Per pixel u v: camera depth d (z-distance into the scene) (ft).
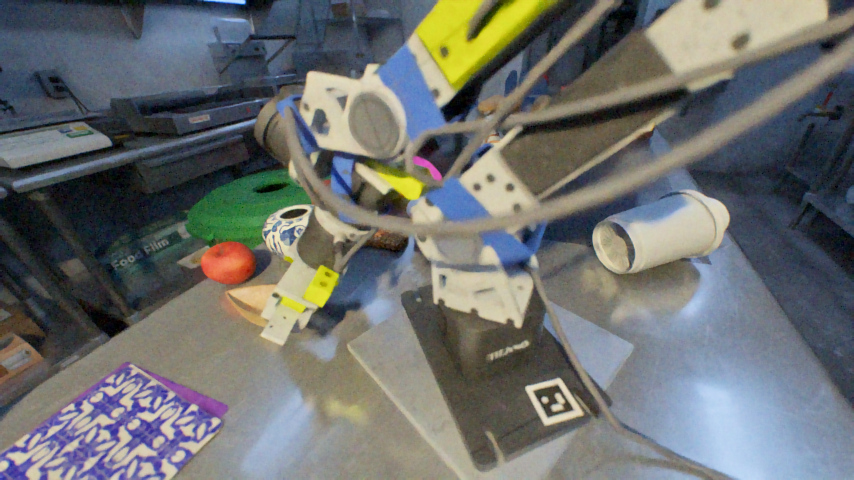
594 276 1.420
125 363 1.152
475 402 0.885
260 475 0.820
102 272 4.135
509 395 0.897
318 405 0.975
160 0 6.102
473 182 0.673
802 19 0.388
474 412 0.861
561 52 0.469
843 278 5.491
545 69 0.488
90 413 0.984
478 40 0.543
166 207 6.773
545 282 1.405
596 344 1.067
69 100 5.225
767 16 0.400
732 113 9.066
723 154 9.610
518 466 0.774
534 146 0.588
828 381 0.944
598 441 0.842
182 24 6.495
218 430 0.921
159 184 4.561
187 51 6.656
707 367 1.006
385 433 0.892
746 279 1.343
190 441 0.894
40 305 4.858
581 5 21.953
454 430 0.856
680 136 9.808
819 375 0.960
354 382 1.036
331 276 1.006
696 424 0.863
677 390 0.948
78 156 4.037
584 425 0.846
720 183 9.134
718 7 0.414
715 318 1.173
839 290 5.253
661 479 0.761
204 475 0.827
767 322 1.143
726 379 0.967
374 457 0.841
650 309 1.231
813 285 5.390
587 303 1.279
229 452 0.873
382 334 1.160
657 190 2.140
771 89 8.513
